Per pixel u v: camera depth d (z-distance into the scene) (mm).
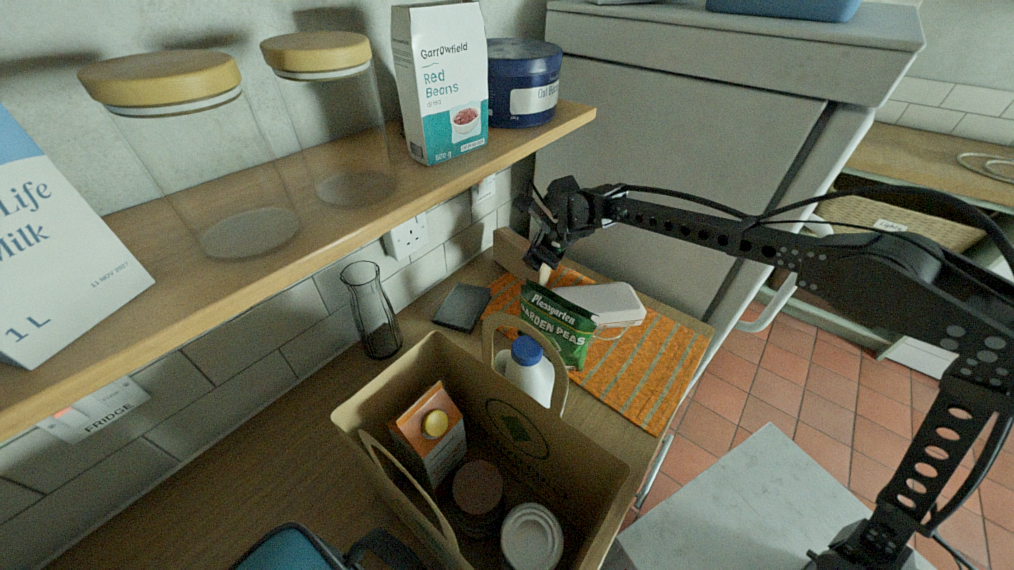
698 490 662
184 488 565
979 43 1530
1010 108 1561
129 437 511
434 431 423
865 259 328
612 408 673
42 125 340
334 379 709
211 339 540
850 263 338
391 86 597
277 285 341
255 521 534
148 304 303
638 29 649
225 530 526
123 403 478
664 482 1422
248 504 550
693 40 608
